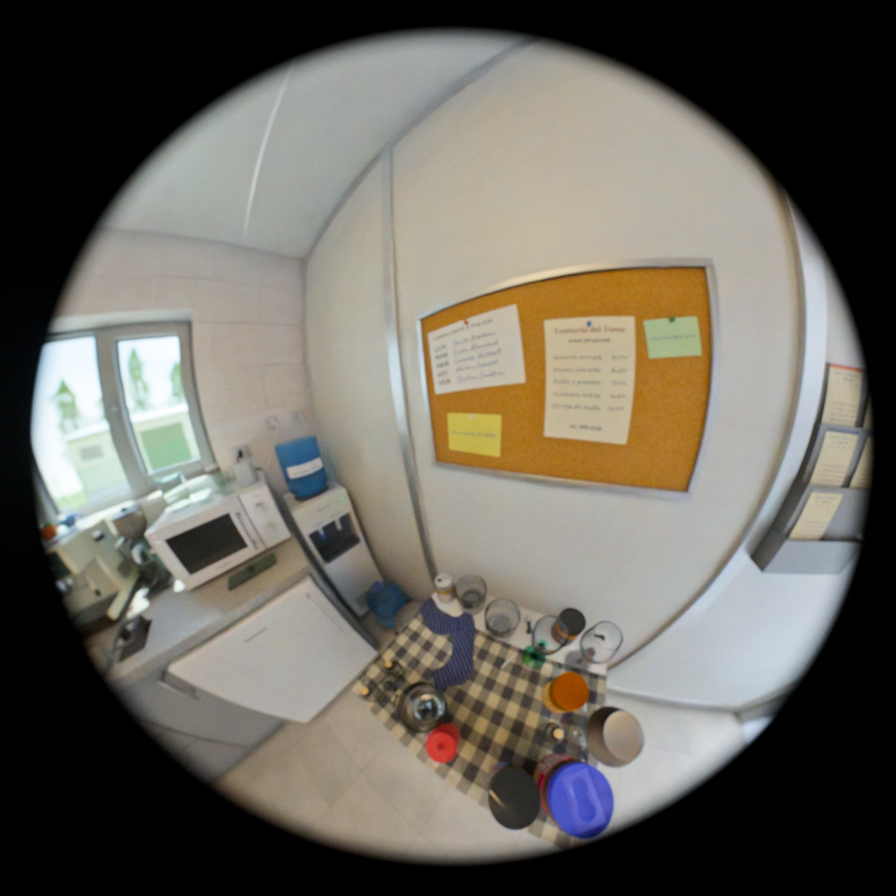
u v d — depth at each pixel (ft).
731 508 0.430
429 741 0.324
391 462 2.017
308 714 0.894
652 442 0.674
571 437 0.928
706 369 0.420
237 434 1.973
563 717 0.473
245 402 2.035
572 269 0.622
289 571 1.381
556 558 1.209
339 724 0.969
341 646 1.660
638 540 0.822
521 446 1.118
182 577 0.678
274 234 1.347
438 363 1.271
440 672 0.926
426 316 1.195
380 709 0.623
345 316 1.817
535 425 1.031
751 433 0.328
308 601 1.430
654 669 0.731
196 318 1.101
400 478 2.008
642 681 0.811
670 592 0.689
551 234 0.617
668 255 0.351
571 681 0.564
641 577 0.827
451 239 0.911
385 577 3.857
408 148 0.634
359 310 1.644
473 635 1.247
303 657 1.184
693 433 0.528
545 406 0.967
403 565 2.851
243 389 1.976
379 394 1.804
